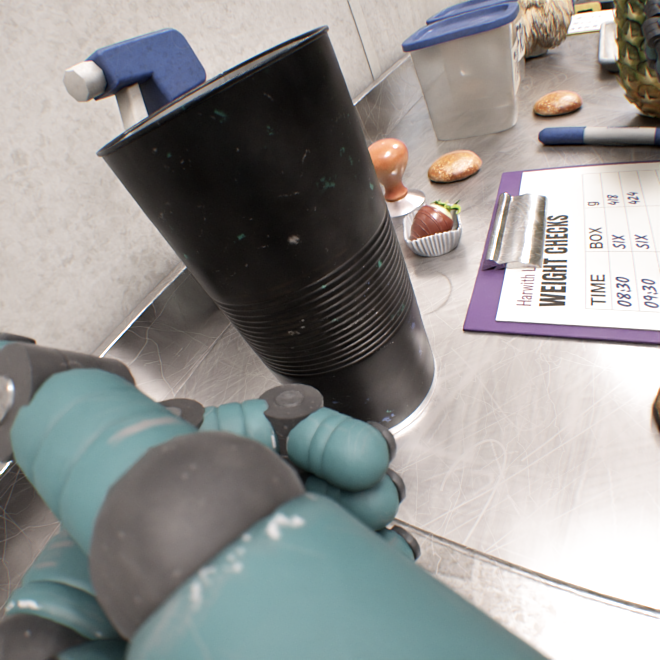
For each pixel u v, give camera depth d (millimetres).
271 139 109
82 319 280
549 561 149
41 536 249
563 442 181
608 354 202
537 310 238
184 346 338
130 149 108
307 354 170
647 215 252
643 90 312
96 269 284
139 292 316
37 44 219
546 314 233
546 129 372
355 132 133
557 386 203
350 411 204
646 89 308
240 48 360
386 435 71
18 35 208
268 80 100
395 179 364
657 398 168
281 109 106
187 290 333
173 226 130
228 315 171
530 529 161
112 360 59
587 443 175
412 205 377
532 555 153
